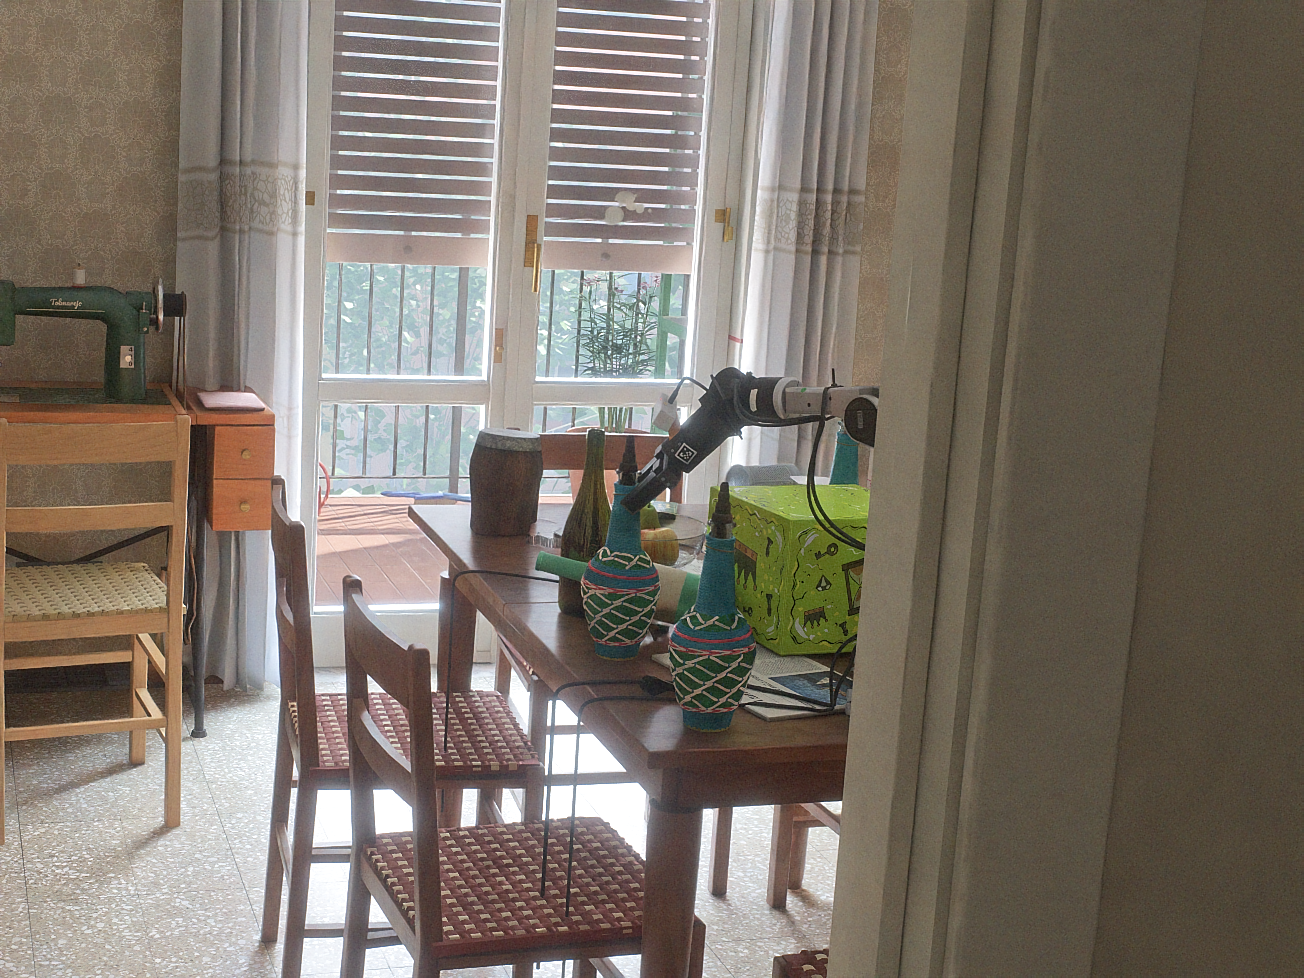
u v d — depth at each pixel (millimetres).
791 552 2957
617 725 2671
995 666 855
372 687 5277
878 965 913
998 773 866
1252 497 892
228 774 4586
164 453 4082
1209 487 884
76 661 4506
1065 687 868
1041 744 870
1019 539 845
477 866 2968
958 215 848
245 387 5019
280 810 3700
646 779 2740
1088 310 833
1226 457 883
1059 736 872
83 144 4850
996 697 858
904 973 913
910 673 886
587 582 2912
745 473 4067
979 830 869
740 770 2701
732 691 2623
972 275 851
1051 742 871
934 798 885
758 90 5354
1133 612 872
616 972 3110
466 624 3793
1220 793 920
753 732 2657
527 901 2852
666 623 3148
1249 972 947
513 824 3138
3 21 4737
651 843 2686
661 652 2991
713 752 2584
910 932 907
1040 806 877
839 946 979
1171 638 894
